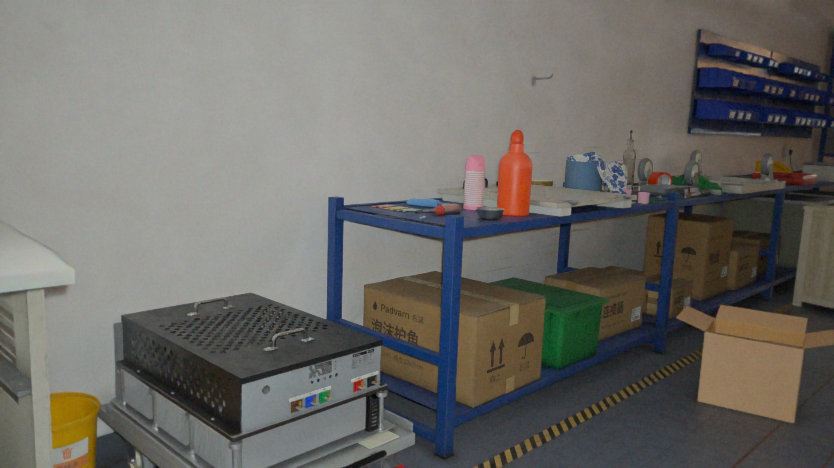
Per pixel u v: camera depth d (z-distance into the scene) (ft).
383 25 7.992
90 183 5.860
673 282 10.863
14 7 5.277
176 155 6.381
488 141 9.710
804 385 8.988
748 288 12.844
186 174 6.478
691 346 10.459
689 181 11.198
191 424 5.138
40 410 3.483
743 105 15.092
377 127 8.146
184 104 6.368
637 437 7.261
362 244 8.234
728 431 7.497
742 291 12.576
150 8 6.022
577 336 8.275
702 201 10.388
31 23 5.375
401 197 8.603
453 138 9.160
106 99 5.859
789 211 14.929
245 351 5.189
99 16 5.727
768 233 15.270
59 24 5.518
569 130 11.202
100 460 6.238
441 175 9.089
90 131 5.801
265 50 6.907
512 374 7.333
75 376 5.996
